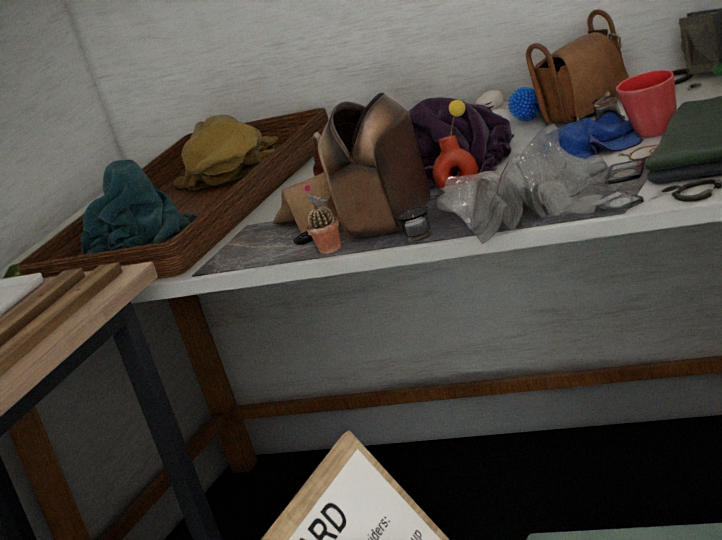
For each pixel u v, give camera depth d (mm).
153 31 3925
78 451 3854
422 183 3126
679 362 3715
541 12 3548
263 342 4218
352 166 2990
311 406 4142
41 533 3711
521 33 3586
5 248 3701
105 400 3962
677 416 3851
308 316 4130
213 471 4302
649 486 3614
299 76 3835
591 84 3322
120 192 3359
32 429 3564
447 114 3228
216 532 3320
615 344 3844
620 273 3757
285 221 3309
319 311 4111
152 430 3222
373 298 4035
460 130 3237
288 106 3881
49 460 3603
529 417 4003
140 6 3908
